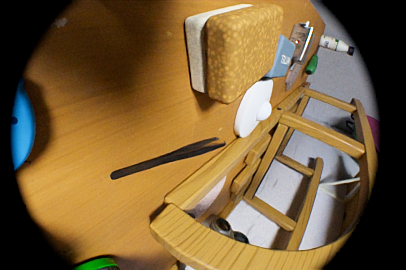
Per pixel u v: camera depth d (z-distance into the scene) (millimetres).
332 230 467
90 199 88
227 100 92
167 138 117
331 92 1000
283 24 185
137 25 65
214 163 192
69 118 62
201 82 99
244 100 186
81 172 77
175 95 103
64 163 68
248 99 184
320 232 465
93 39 55
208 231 127
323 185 595
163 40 78
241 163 355
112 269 112
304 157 767
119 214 115
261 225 487
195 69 95
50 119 56
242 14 68
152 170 121
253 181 453
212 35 71
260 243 441
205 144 164
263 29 81
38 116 52
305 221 437
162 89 93
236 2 104
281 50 154
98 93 67
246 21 67
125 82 74
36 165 58
